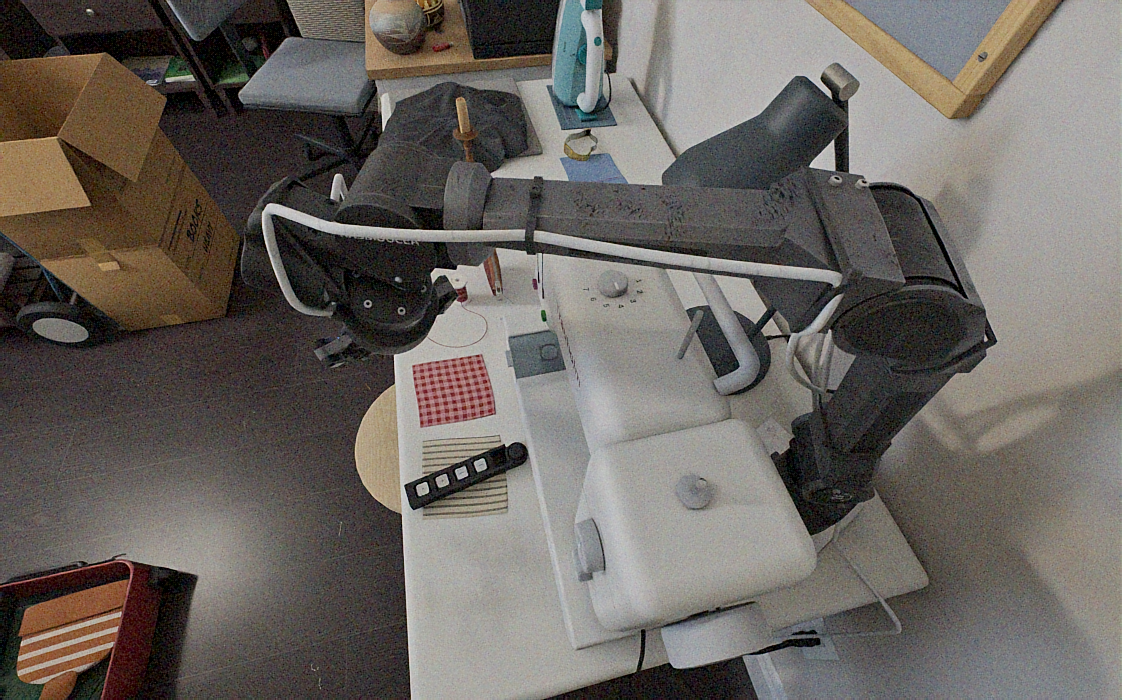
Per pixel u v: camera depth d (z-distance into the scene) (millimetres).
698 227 228
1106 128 346
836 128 366
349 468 1342
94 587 1067
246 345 1561
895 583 537
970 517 505
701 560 273
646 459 306
